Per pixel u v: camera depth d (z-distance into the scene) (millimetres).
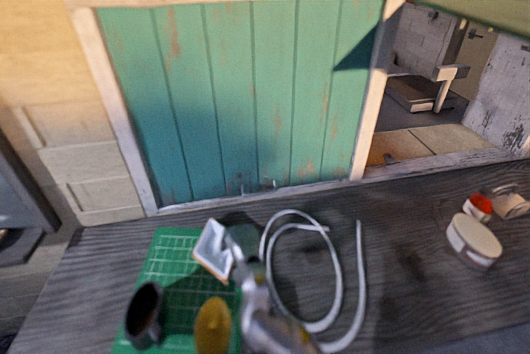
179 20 455
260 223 636
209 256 554
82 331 455
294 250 574
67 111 486
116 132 528
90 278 533
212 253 560
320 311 473
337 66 554
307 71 547
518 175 755
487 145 879
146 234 617
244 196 644
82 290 513
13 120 478
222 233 540
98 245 596
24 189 523
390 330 446
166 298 496
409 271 530
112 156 554
